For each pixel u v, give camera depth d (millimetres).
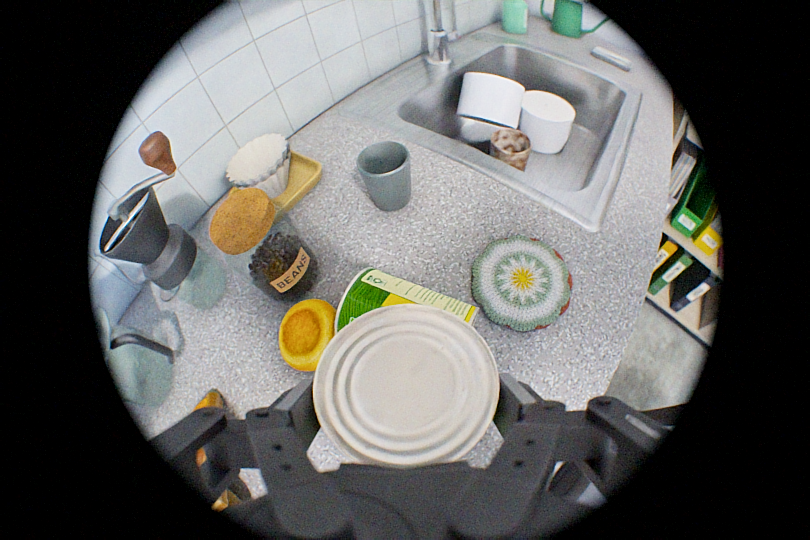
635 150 389
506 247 320
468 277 319
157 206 231
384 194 340
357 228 369
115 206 192
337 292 330
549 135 580
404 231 358
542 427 61
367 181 326
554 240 327
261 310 330
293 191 412
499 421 107
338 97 523
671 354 957
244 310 332
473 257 330
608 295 285
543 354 268
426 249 342
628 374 972
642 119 432
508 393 99
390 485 52
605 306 280
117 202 192
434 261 334
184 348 314
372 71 543
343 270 342
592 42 645
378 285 250
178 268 267
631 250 306
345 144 455
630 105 453
